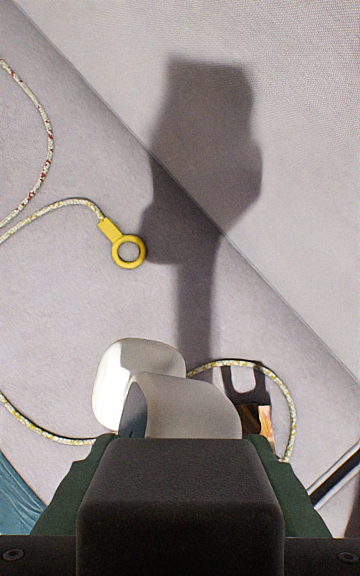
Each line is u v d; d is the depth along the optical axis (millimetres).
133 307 593
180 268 600
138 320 591
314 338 587
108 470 89
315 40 281
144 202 612
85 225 608
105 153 621
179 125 488
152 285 597
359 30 255
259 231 502
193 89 422
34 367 583
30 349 586
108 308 593
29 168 618
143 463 93
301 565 98
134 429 210
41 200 613
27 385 580
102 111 629
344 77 283
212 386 226
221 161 468
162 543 74
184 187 595
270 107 355
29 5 592
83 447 570
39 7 572
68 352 586
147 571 75
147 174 617
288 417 574
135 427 209
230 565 74
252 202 473
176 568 75
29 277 599
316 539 108
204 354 585
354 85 281
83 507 77
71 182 616
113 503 77
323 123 322
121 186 615
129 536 75
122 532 75
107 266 600
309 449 569
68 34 557
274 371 582
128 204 612
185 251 603
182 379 226
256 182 442
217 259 601
